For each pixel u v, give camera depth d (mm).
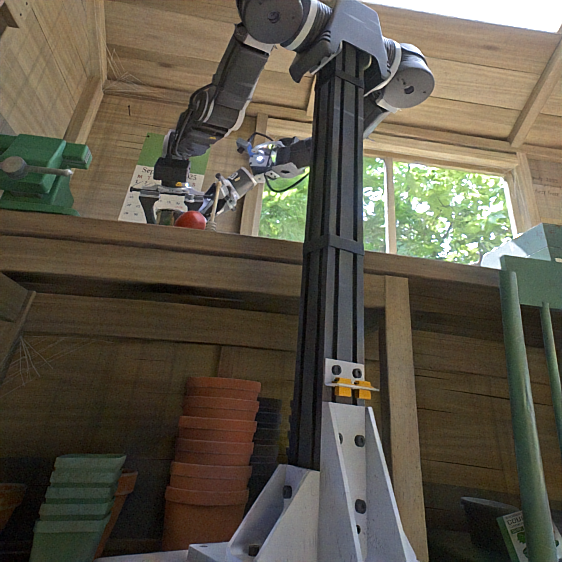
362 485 520
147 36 1537
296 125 1626
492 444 1272
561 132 1754
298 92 1651
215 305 1242
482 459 1251
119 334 1193
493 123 1730
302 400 566
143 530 1080
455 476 1222
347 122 752
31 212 805
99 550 852
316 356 579
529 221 1594
